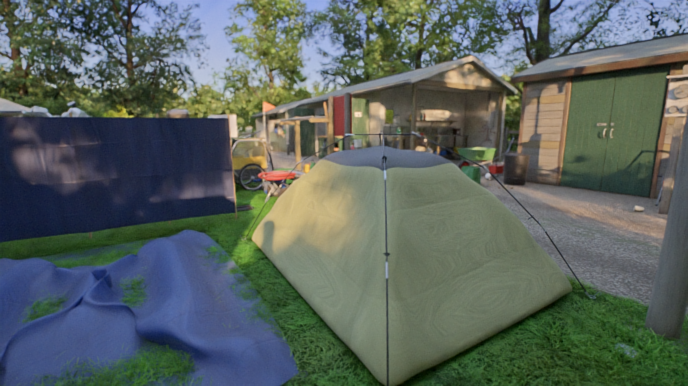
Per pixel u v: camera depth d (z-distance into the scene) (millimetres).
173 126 3228
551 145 5772
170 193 3338
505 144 10434
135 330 1495
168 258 2106
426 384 1241
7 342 1320
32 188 2728
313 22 23462
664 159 4434
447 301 1493
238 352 1308
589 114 5201
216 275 2200
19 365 1246
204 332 1450
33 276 1970
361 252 1601
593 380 1235
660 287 1462
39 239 2976
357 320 1414
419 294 1436
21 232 2767
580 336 1463
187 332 1397
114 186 3048
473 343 1422
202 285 1905
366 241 1592
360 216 1770
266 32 21609
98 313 1565
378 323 1308
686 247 1371
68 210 2899
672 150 3597
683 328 1524
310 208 2302
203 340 1375
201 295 1741
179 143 3296
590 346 1443
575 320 1617
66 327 1448
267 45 21502
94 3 16503
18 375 1211
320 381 1246
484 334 1467
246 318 1701
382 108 9540
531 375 1268
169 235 3096
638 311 1654
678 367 1235
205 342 1361
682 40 4544
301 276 1972
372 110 9835
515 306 1631
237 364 1279
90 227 2985
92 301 1604
